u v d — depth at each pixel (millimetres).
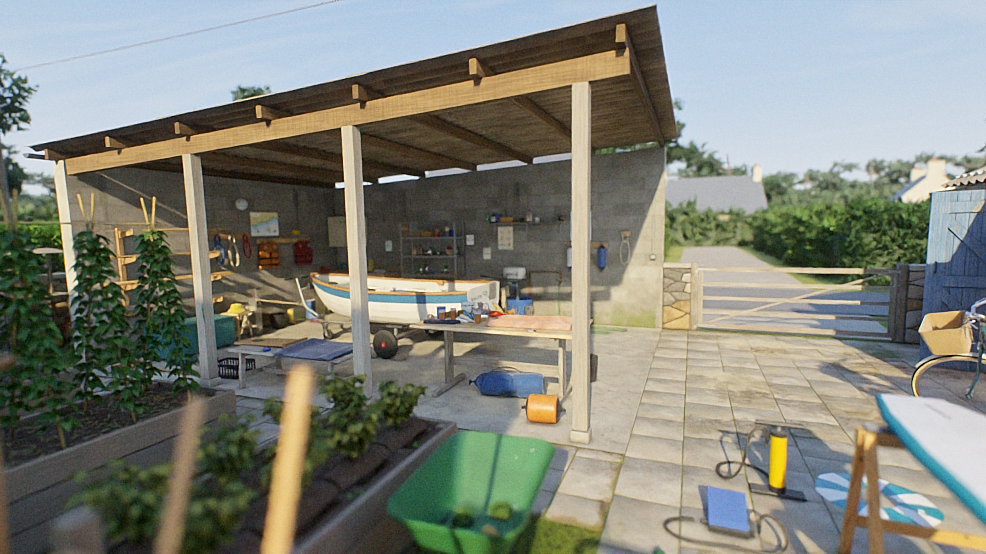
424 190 9509
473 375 5686
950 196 5528
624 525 2802
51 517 2727
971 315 3701
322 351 5121
